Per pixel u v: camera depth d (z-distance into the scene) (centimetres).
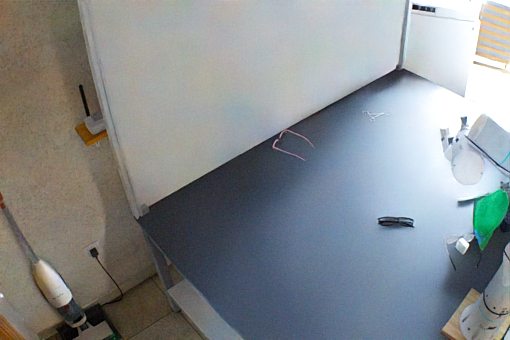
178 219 146.9
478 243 130.2
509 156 91.0
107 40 108.0
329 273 127.3
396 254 131.3
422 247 132.7
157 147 141.7
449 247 131.5
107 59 111.2
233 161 170.9
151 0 111.0
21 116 121.1
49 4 108.9
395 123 189.7
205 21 128.7
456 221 140.6
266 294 122.1
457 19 267.3
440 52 283.8
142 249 196.6
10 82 112.1
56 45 118.6
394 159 169.3
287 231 141.6
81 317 180.8
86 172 152.7
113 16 105.2
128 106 124.9
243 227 143.5
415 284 121.2
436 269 124.9
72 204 154.5
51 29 114.2
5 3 96.8
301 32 162.7
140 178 142.9
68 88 130.1
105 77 110.7
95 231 169.8
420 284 121.0
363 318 113.5
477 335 98.4
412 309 114.1
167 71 128.8
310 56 174.3
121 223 178.8
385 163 167.5
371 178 160.7
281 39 157.1
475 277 120.3
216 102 150.7
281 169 166.4
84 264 173.5
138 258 197.6
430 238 135.5
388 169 164.6
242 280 126.4
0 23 99.0
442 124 189.0
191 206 151.8
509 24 295.0
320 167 166.7
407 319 111.6
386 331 109.2
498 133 91.7
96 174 156.7
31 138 127.9
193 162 157.7
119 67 115.5
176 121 142.0
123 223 179.7
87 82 134.6
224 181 161.8
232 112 159.0
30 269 151.4
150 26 115.7
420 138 180.4
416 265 127.0
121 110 123.7
